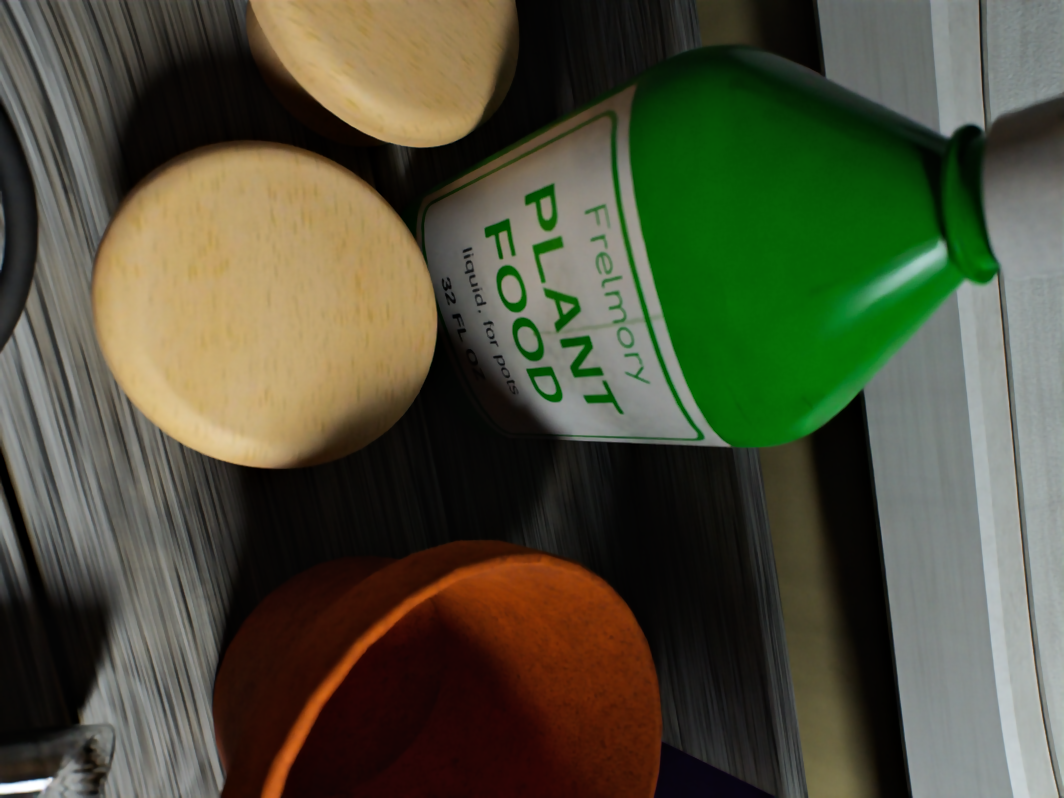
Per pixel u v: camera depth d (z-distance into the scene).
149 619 0.220
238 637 0.230
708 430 0.190
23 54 0.204
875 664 0.360
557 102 0.336
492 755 0.251
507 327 0.228
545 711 0.242
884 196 0.140
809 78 0.155
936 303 0.151
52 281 0.205
